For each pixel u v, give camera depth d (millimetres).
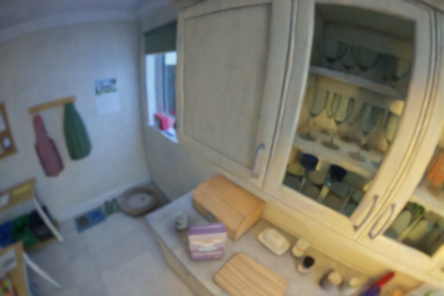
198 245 725
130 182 2350
